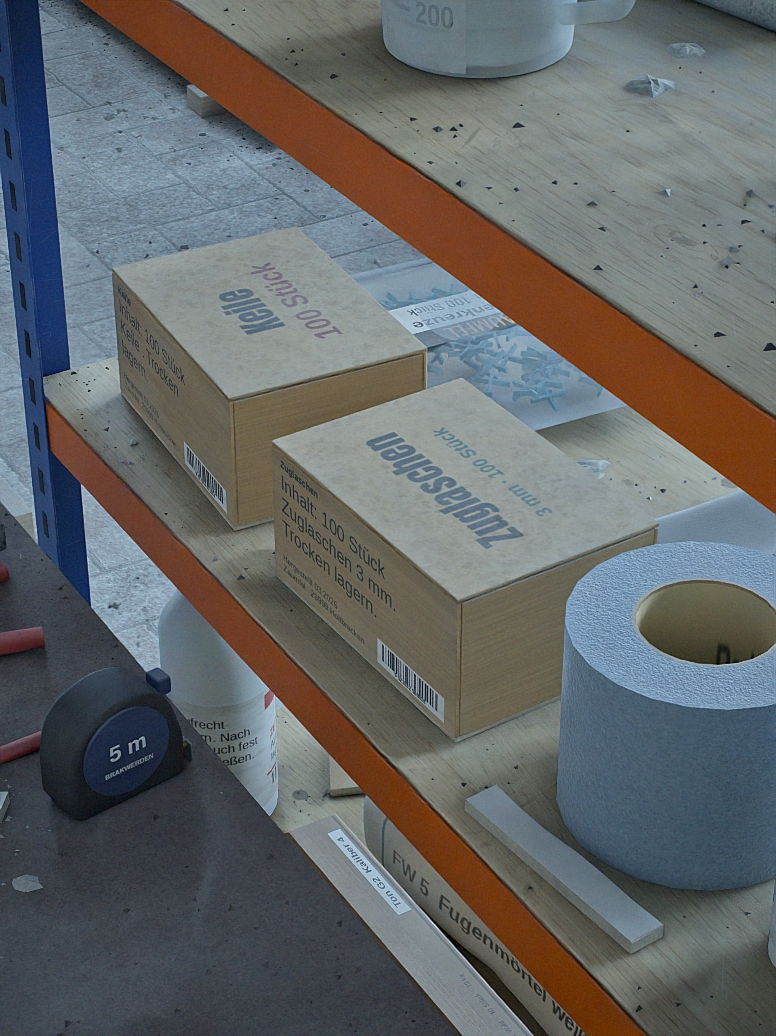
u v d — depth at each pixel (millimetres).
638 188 1072
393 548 1321
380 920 1604
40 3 4624
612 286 991
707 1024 1145
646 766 1191
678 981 1169
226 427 1473
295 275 1594
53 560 1733
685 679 1180
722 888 1225
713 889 1225
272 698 1791
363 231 3776
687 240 1027
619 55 1205
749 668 1188
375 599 1358
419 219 1101
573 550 1313
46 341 1670
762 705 1162
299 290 1575
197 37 1257
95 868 1312
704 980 1170
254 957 1252
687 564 1266
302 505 1403
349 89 1168
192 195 3889
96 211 3839
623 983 1168
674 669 1187
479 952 1684
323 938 1264
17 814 1351
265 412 1474
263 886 1299
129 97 4232
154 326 1552
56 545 1717
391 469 1385
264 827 1341
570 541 1321
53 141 4072
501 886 1232
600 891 1213
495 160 1097
